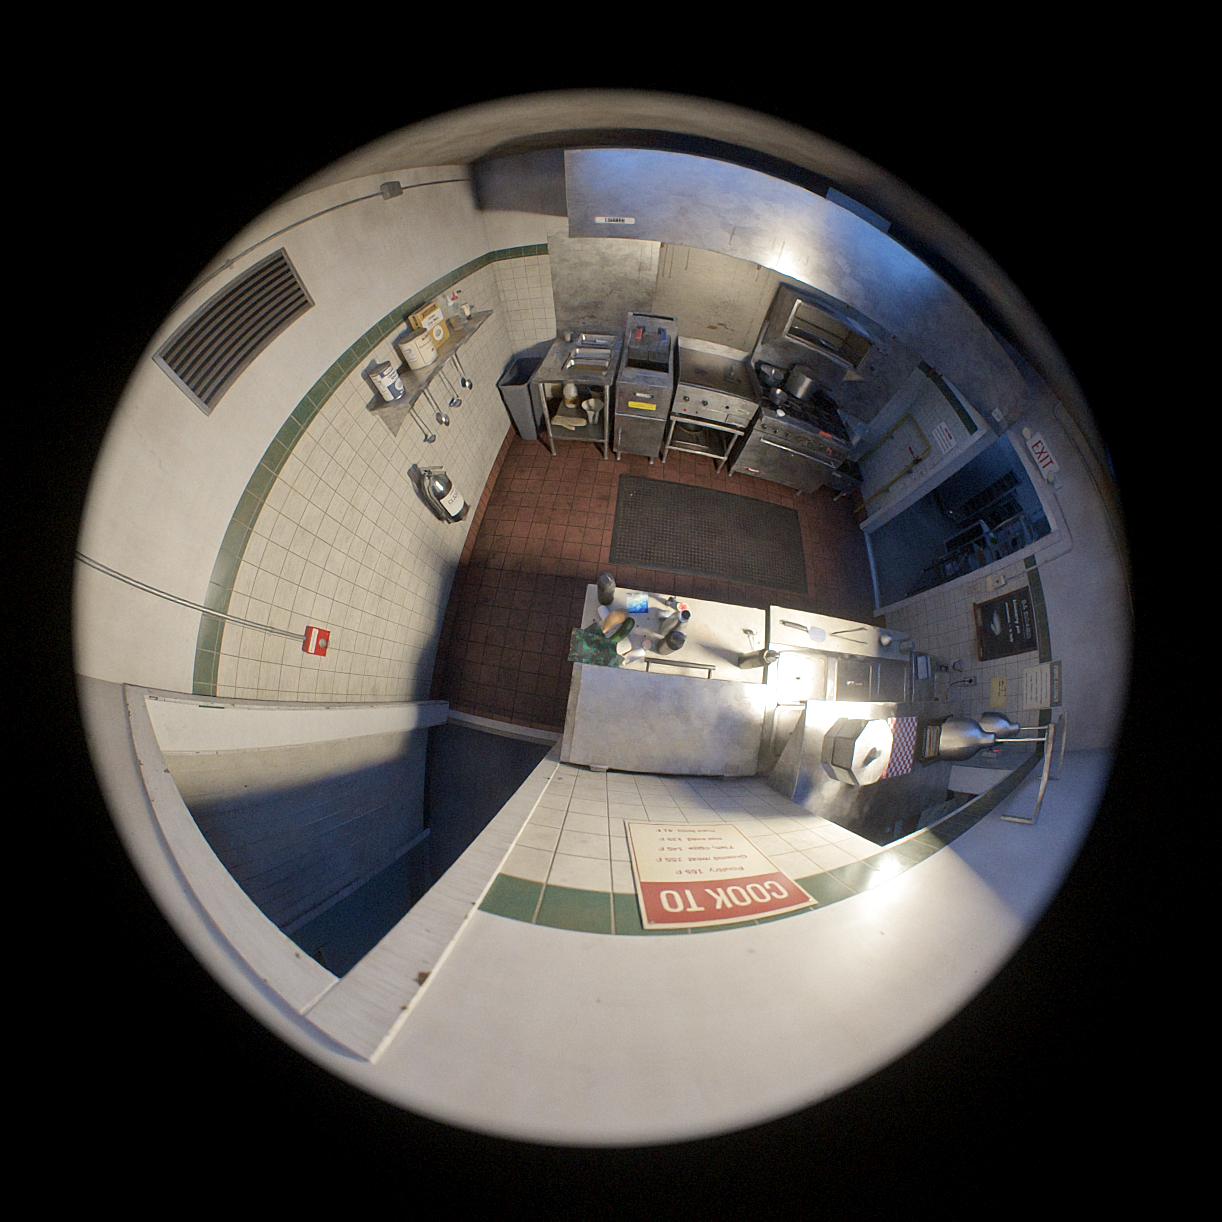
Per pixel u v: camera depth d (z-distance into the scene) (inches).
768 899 11.80
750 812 28.15
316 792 32.00
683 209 14.35
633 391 68.70
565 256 42.35
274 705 24.14
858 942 5.18
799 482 88.38
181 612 10.06
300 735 28.39
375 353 29.60
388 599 55.35
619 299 57.31
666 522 94.44
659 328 62.77
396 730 55.40
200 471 9.06
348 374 26.68
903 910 5.57
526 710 81.53
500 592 89.22
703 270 42.20
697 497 96.98
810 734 32.73
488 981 5.31
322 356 19.74
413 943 5.77
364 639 48.70
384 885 45.58
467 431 71.39
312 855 25.83
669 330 63.10
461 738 79.19
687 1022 3.68
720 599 89.08
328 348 19.85
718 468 97.96
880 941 4.35
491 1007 3.91
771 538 93.94
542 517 95.04
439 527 70.97
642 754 42.14
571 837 21.04
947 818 12.94
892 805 29.01
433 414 54.16
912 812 28.08
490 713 81.14
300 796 27.90
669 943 9.07
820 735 32.64
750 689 44.25
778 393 65.65
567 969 6.98
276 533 24.71
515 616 87.57
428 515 64.78
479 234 29.31
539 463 100.41
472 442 76.02
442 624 80.81
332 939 19.74
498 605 88.30
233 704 16.70
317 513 31.96
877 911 6.81
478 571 90.78
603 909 12.03
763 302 46.86
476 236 29.16
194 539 10.88
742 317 54.70
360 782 45.05
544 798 28.87
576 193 12.68
